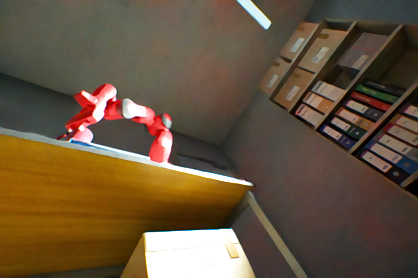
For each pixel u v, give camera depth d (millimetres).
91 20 1912
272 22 2605
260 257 1696
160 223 922
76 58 2033
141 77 2374
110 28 2000
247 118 3139
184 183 830
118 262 970
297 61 2256
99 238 822
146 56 2267
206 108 2968
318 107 1908
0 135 485
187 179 824
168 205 871
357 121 1625
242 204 1054
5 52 1817
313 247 1920
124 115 986
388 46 1622
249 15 2443
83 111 874
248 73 2903
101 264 927
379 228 1583
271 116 2762
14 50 1832
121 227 836
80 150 582
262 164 2673
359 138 1571
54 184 610
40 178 583
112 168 657
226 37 2489
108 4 1893
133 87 2404
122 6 1940
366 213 1669
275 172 2480
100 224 780
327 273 1778
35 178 577
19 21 1741
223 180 919
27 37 1815
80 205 692
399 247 1472
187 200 901
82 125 814
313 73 2098
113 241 867
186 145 2785
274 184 2446
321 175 2033
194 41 2372
